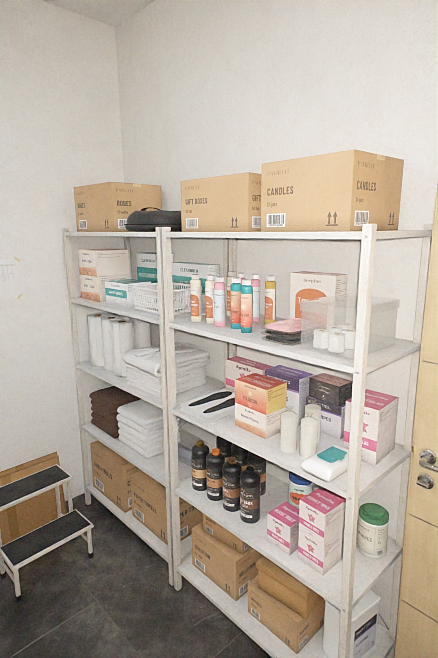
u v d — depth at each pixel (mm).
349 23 1537
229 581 1946
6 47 2168
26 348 2450
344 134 1610
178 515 2081
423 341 1374
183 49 2148
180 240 2397
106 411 2542
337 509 1528
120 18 2427
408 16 1399
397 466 1664
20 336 2417
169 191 2399
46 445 2621
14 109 2230
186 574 2085
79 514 2434
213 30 1990
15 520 2505
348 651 1445
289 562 1592
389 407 1499
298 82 1715
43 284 2460
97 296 2411
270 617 1781
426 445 1400
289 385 1775
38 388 2533
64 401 2657
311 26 1641
